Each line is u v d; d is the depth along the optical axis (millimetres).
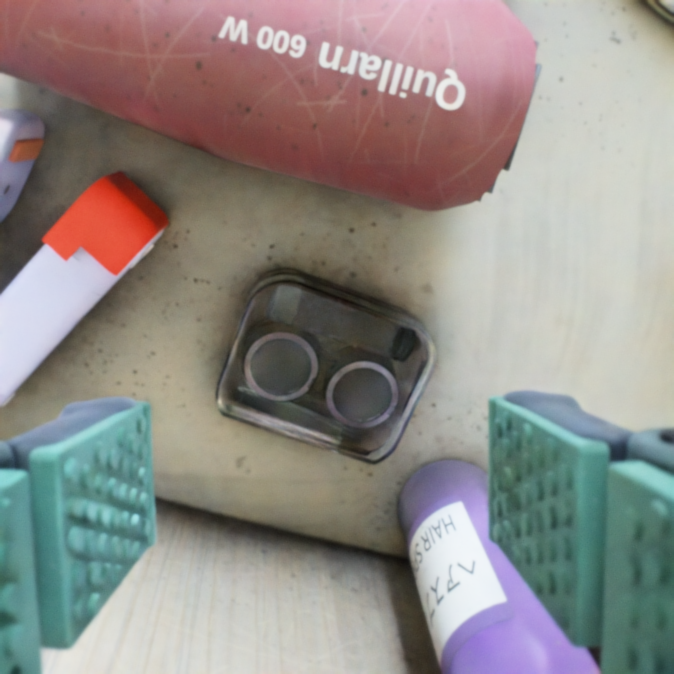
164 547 254
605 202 245
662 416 275
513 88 165
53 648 66
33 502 66
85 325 251
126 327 252
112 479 81
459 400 268
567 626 66
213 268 246
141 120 183
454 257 249
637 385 270
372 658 231
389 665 230
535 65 170
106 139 230
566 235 248
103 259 204
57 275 207
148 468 96
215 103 166
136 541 90
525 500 79
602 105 234
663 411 275
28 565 58
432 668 235
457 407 269
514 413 85
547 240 249
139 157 232
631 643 52
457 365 263
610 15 224
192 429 266
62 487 66
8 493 55
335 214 242
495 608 187
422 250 248
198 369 258
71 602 67
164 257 244
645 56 229
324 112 165
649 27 226
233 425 267
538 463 74
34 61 170
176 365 258
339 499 280
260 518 281
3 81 222
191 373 259
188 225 241
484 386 266
